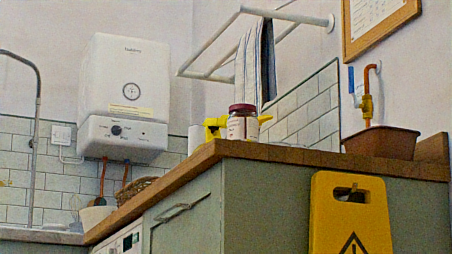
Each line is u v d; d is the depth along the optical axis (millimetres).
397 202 2136
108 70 3761
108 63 3769
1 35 3949
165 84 3829
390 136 2179
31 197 3729
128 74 3785
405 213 2136
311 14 3038
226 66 3765
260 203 2021
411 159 2198
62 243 3160
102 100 3719
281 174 2056
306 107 2977
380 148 2172
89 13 4110
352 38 2710
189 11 4279
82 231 3672
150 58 3837
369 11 2634
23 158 3832
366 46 2622
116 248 2840
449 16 2272
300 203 2053
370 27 2618
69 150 3906
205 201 2131
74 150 3913
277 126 3183
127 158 3899
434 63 2313
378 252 2033
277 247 2007
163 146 3760
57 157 3881
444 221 2165
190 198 2212
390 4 2525
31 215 3710
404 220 2130
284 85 3186
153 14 4214
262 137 3298
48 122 3907
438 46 2304
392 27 2495
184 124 4123
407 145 2196
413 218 2139
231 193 2004
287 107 3119
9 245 3126
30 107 3909
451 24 2260
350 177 2062
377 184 2080
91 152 3822
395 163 2148
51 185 3841
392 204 2131
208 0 4078
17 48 3957
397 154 2182
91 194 3889
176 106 4133
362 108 2528
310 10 3049
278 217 2027
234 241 1978
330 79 2834
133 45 3827
